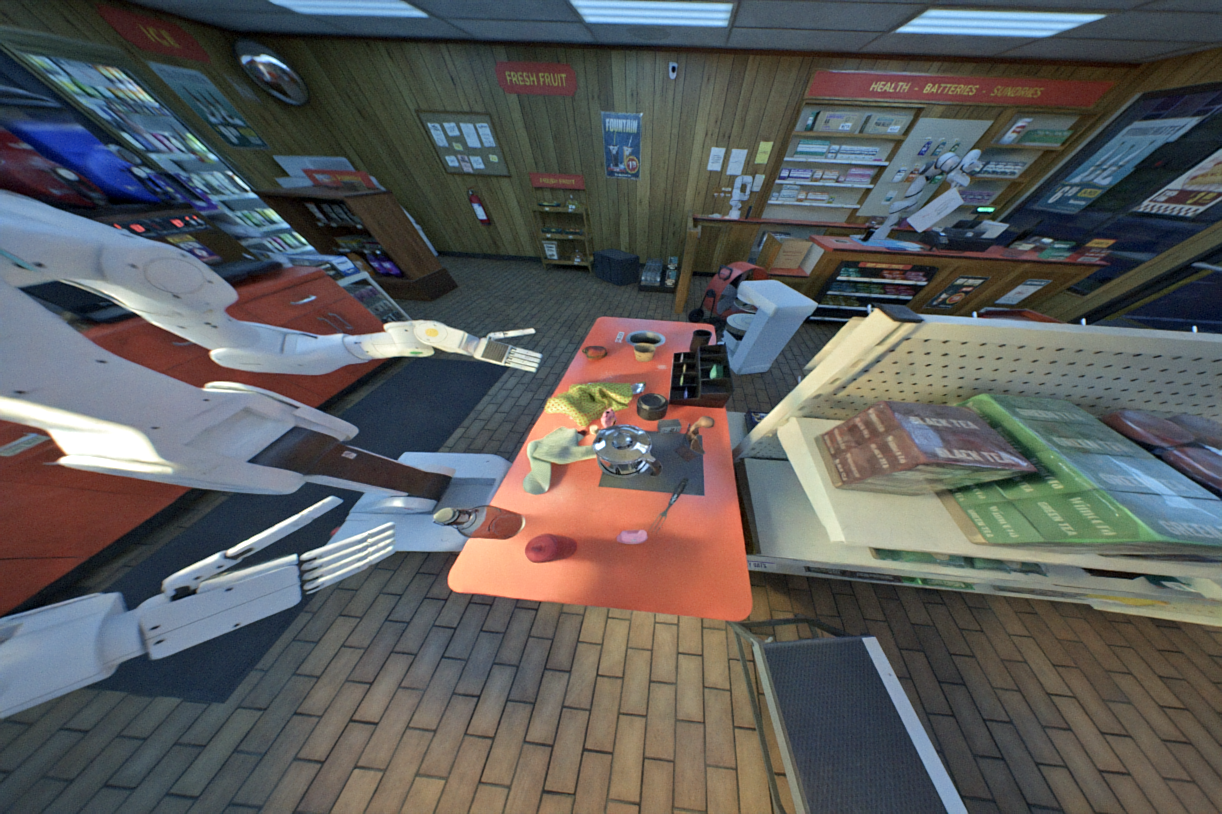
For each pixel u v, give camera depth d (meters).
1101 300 2.271
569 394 0.786
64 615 0.213
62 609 0.217
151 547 1.165
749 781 0.781
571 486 0.619
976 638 1.039
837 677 0.697
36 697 0.185
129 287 0.348
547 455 0.636
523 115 2.840
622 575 0.492
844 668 0.710
